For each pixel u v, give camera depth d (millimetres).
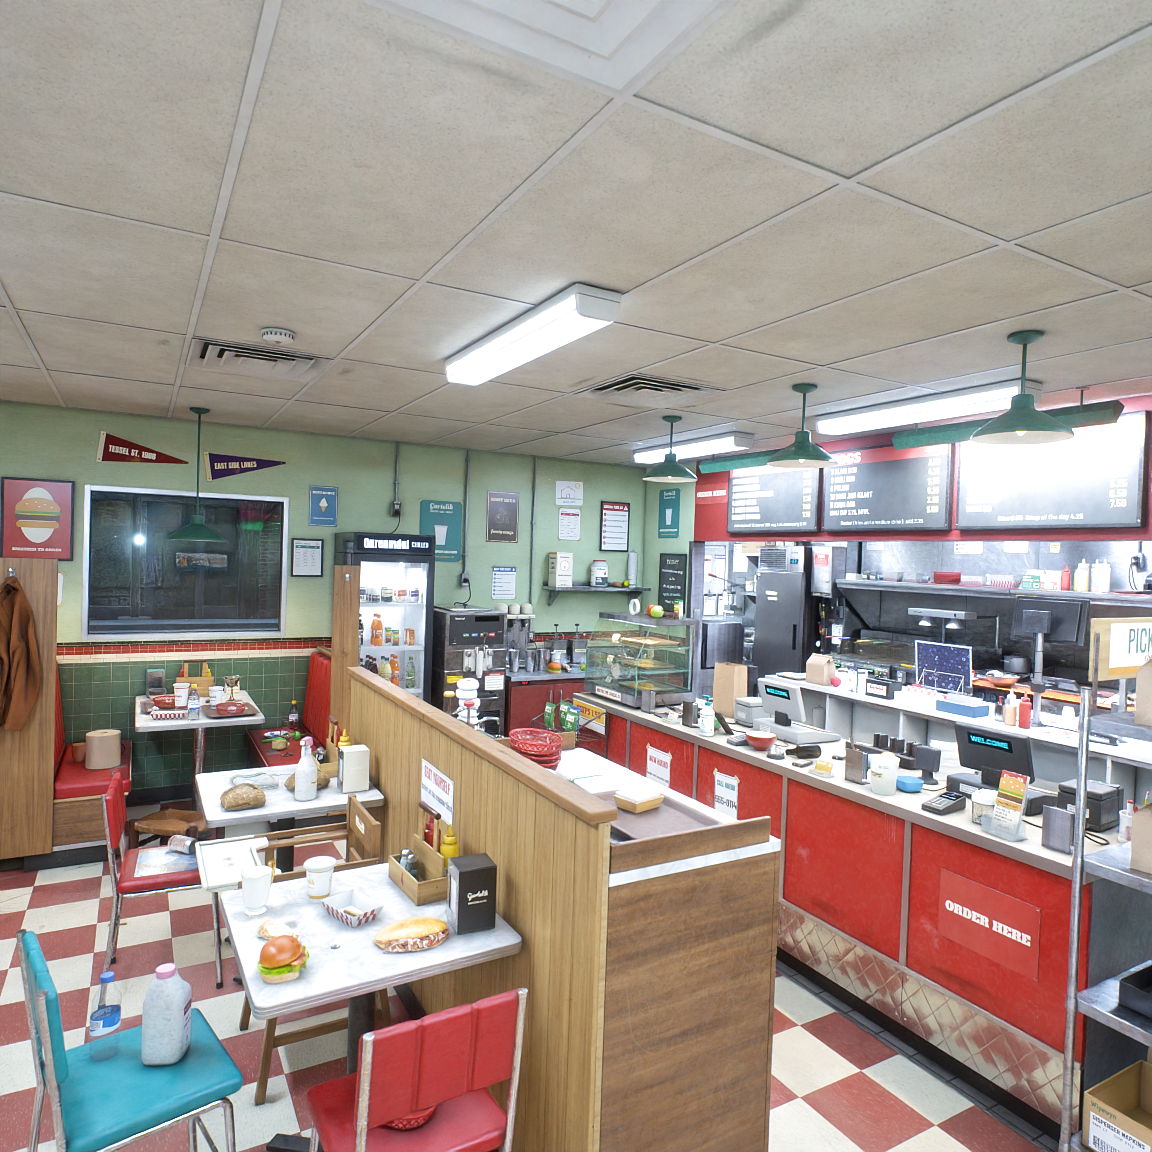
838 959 3226
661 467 4705
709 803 3970
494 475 6688
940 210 1908
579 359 3467
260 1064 2565
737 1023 2101
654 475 4665
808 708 5983
